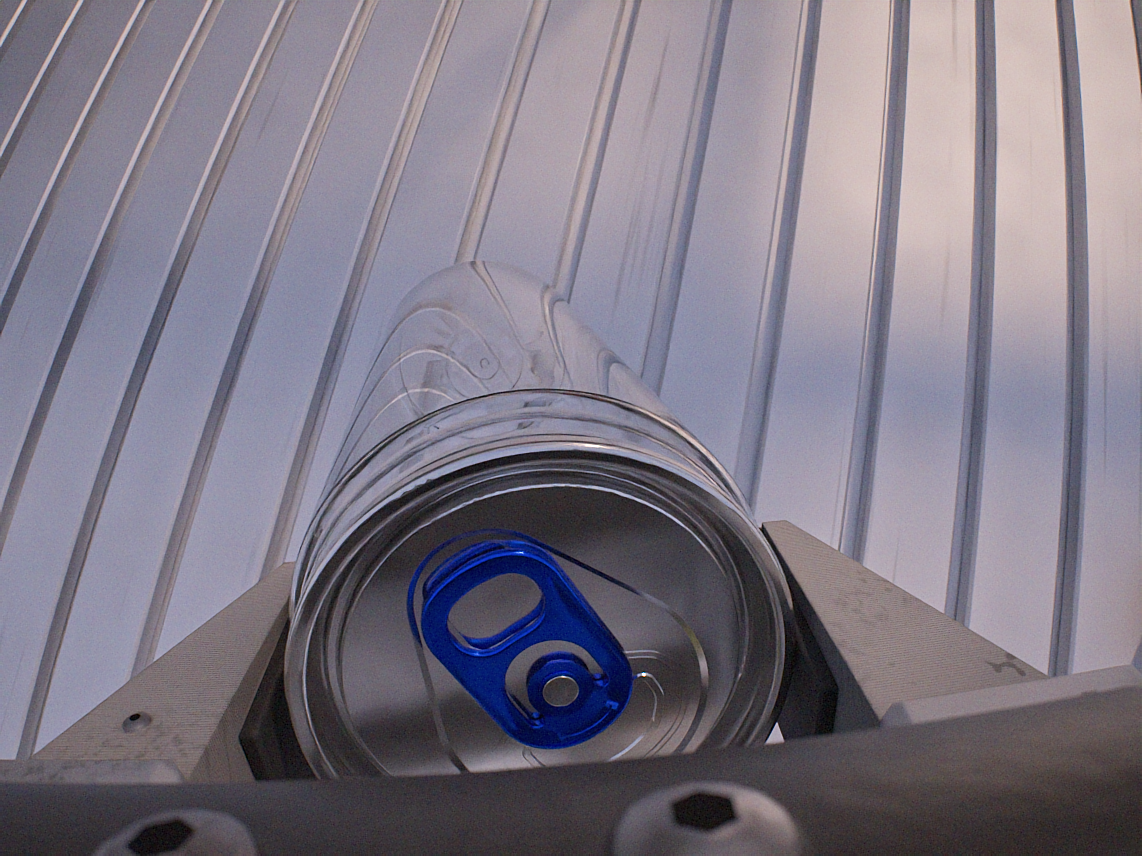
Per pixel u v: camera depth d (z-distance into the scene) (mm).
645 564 82
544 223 353
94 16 408
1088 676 63
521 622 83
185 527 335
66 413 340
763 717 87
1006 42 371
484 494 77
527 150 364
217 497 325
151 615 317
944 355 327
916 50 371
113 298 355
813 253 342
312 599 74
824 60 371
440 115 372
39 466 333
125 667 307
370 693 82
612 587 83
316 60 386
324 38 390
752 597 87
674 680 88
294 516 334
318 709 81
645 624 85
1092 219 341
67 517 326
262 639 87
